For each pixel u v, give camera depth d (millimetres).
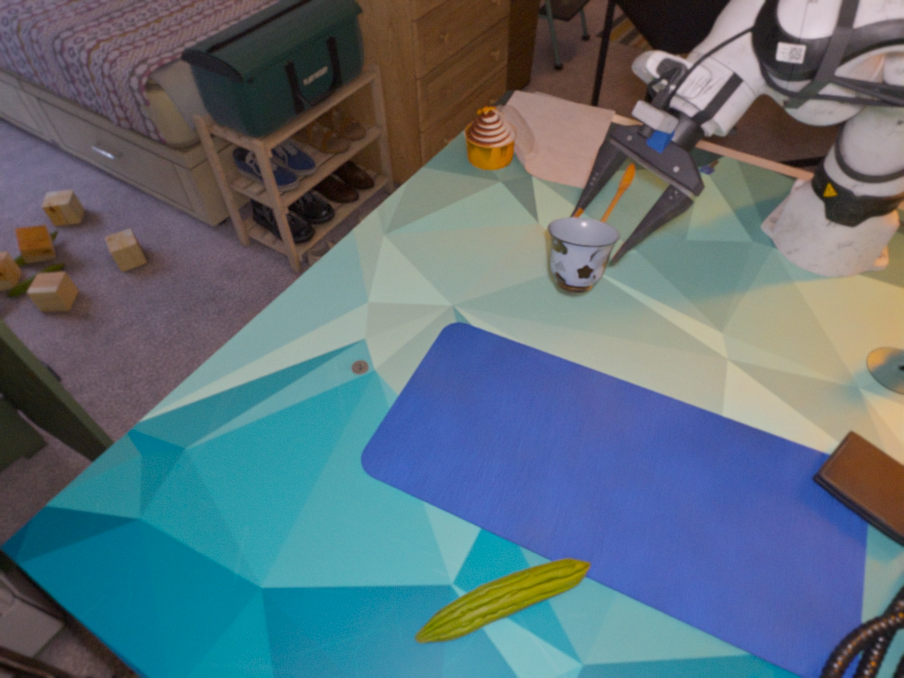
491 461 731
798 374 809
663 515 685
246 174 1902
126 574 656
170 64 1774
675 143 676
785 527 674
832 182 845
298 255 1982
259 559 664
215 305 1944
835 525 674
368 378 816
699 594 630
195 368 1785
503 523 682
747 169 1097
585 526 678
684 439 746
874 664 572
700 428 755
